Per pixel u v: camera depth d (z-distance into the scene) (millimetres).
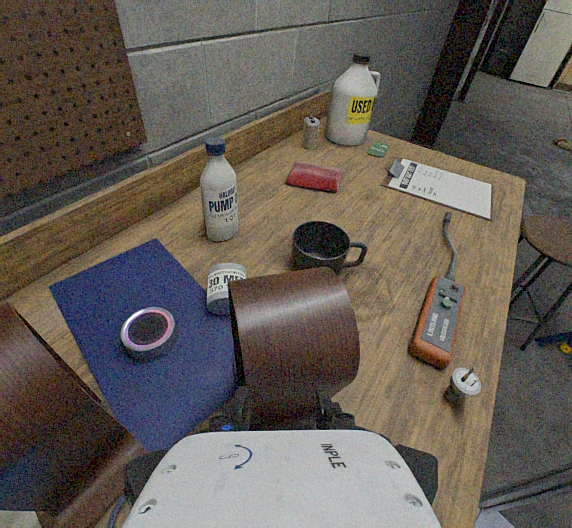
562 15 5231
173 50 637
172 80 666
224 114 845
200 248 660
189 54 673
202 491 94
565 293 1332
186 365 470
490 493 948
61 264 592
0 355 217
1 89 418
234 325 364
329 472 103
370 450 120
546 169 3225
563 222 1360
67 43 460
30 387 220
